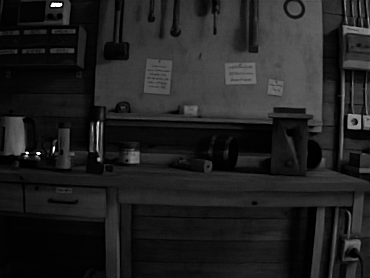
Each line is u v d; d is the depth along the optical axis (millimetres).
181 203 1419
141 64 1854
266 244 1930
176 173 1549
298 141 1562
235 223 1921
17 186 1375
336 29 1907
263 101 1881
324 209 1847
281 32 1873
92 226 1896
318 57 1884
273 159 1585
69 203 1348
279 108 1704
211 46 1863
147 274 1912
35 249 1888
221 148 1719
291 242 1934
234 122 1788
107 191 1403
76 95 1873
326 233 1940
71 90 1871
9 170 1402
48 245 1890
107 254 1410
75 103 1874
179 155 1882
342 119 1896
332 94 1917
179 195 1417
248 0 1863
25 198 1377
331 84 1915
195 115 1780
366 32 1851
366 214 1945
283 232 1931
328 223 1939
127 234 1816
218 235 1919
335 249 1945
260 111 1882
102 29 1842
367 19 1899
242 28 1866
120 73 1852
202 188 1385
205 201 1421
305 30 1877
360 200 1439
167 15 1851
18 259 1885
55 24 1758
